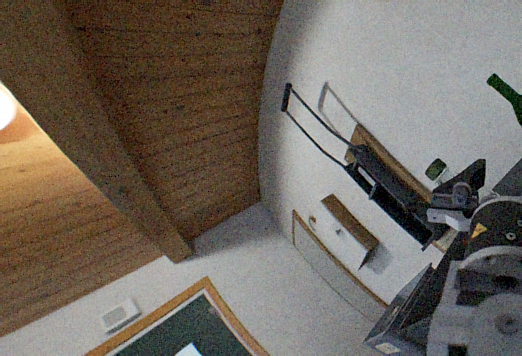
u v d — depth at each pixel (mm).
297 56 653
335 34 590
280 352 609
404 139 659
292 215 1002
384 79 609
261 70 707
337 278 1093
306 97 704
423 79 586
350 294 1126
